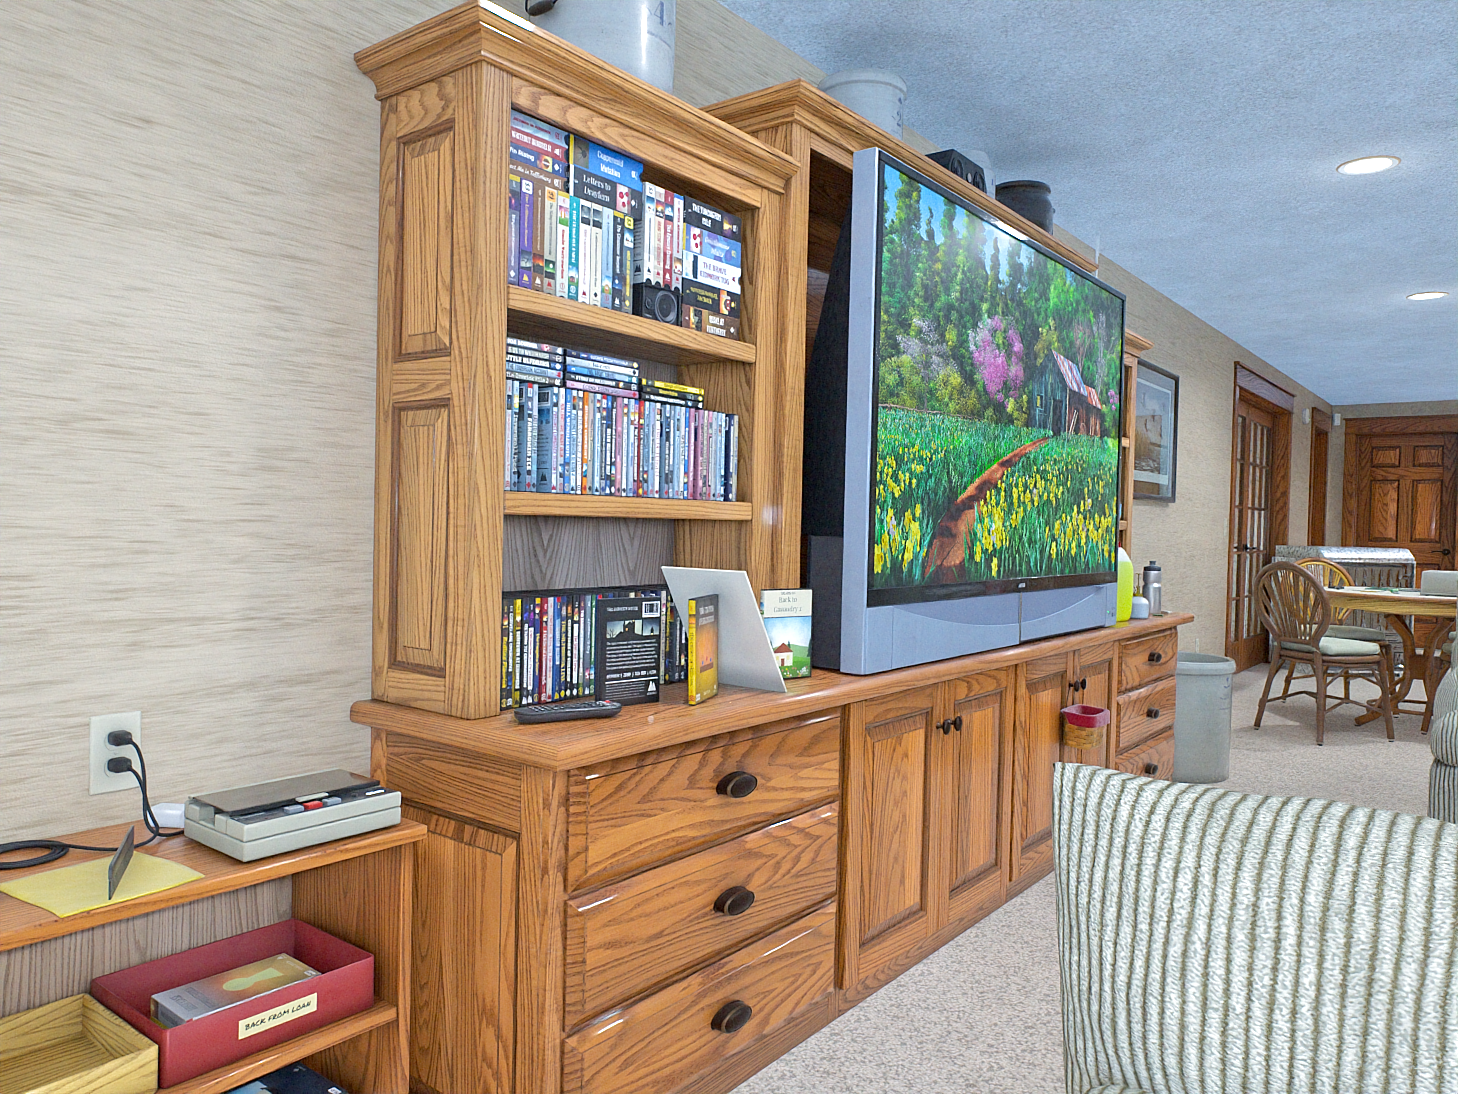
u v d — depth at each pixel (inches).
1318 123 126.68
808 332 113.26
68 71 56.80
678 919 69.29
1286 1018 24.51
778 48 108.47
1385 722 211.12
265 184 65.69
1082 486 129.12
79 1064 52.41
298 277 67.62
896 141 99.12
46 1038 54.27
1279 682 292.09
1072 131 131.03
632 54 74.13
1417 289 210.27
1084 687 127.38
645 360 92.89
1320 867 25.76
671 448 81.59
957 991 93.10
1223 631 271.50
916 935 96.58
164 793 61.99
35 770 56.60
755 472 88.42
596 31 73.36
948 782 100.87
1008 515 111.41
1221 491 265.07
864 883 89.25
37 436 56.18
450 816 67.02
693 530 95.18
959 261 100.26
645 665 72.81
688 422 83.14
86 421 58.04
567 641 73.48
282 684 67.63
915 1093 76.20
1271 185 149.59
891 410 90.71
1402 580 306.28
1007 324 109.64
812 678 86.64
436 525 67.90
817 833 82.53
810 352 113.69
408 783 69.62
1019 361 112.45
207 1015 52.38
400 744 70.17
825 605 91.88
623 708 70.90
